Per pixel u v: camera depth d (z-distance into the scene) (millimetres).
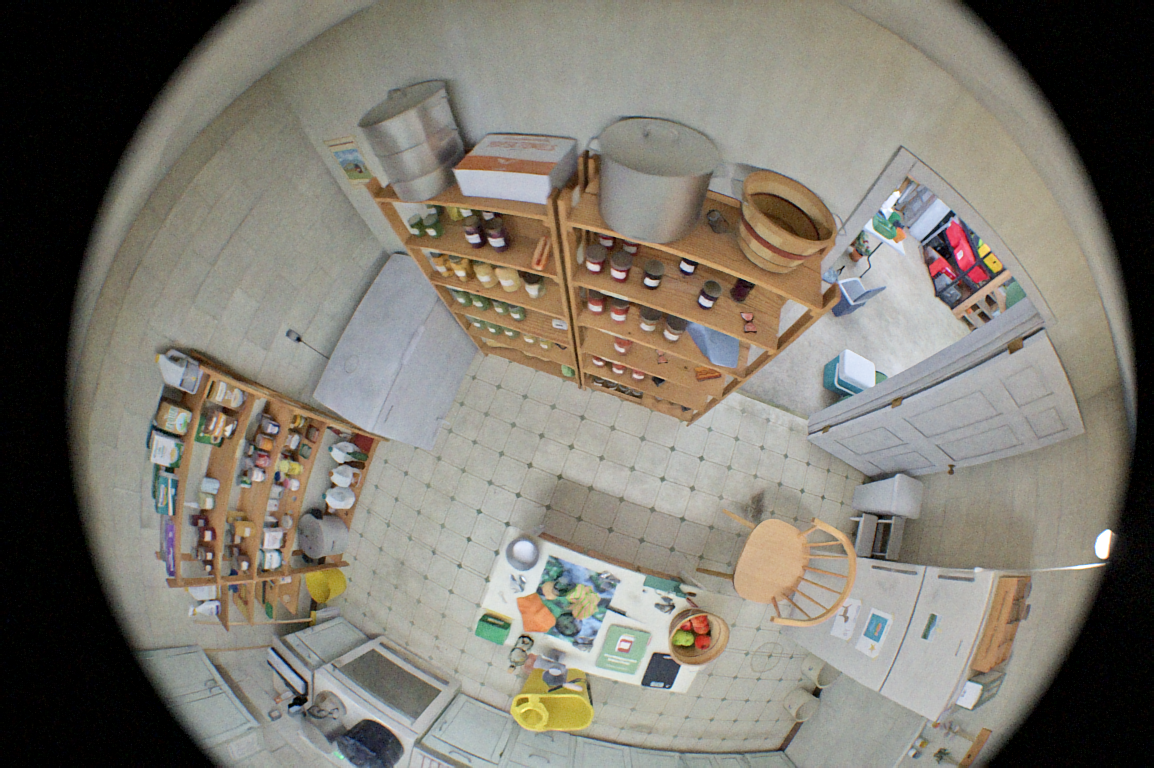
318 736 615
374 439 2150
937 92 216
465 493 2199
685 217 745
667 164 601
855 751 794
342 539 1830
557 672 1110
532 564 1375
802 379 2481
